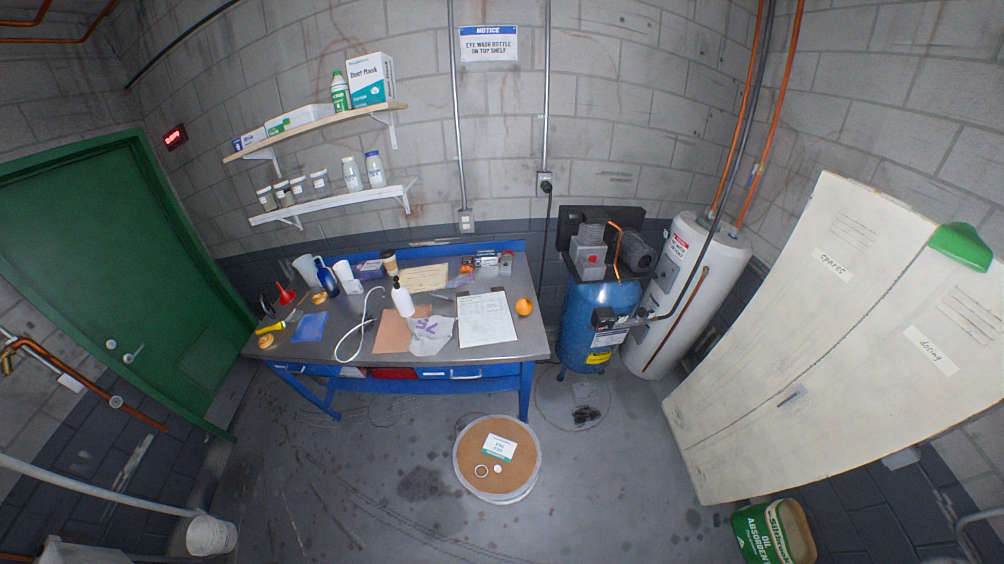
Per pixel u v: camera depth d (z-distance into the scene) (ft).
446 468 3.869
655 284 4.313
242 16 1.203
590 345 4.172
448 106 2.852
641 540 2.562
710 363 3.225
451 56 2.348
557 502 3.346
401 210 3.779
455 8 1.969
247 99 2.009
